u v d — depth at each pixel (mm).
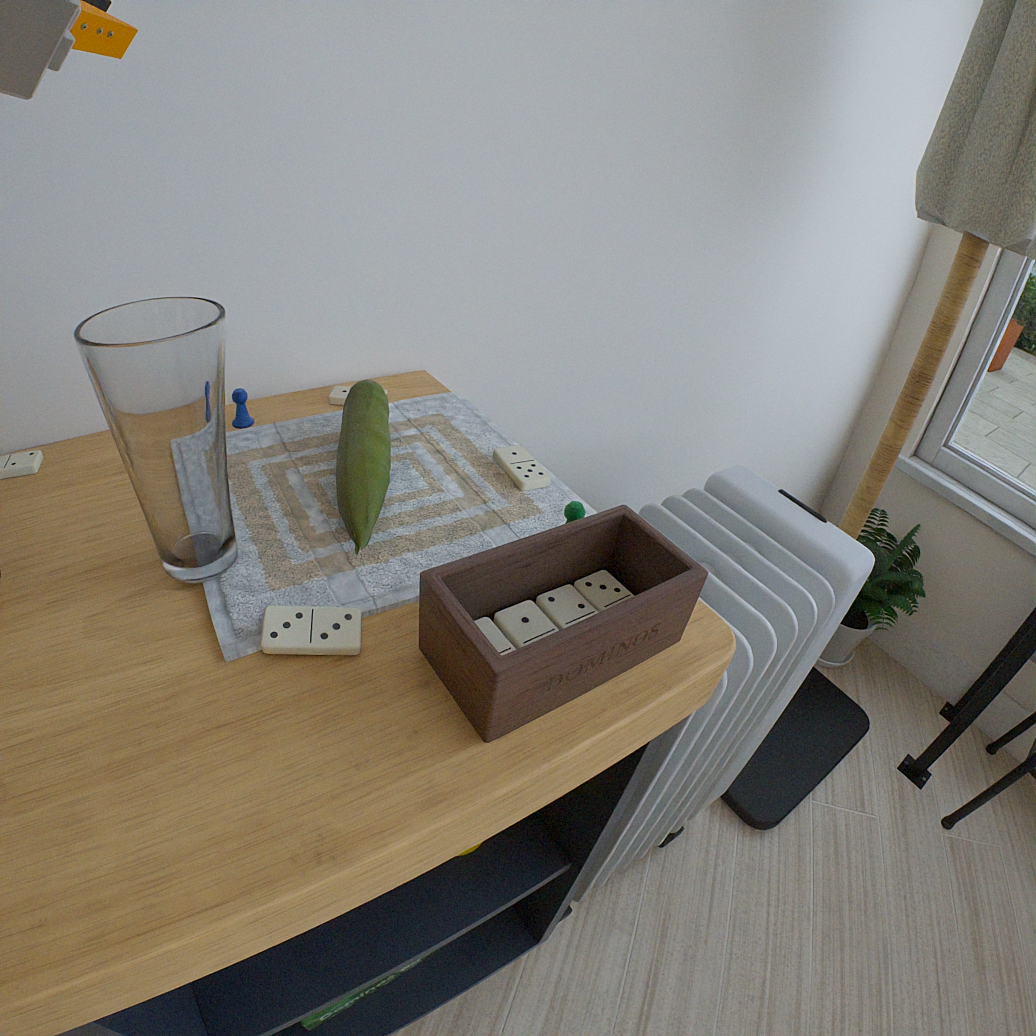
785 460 1168
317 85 367
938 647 1242
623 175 563
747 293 790
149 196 347
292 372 489
